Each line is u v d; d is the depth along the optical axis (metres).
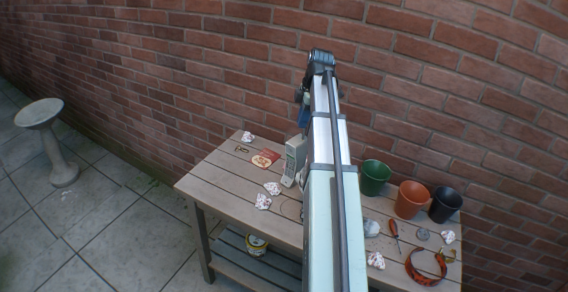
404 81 0.888
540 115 0.700
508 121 0.769
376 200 1.005
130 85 1.589
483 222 0.979
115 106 1.793
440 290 0.698
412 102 0.912
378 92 0.953
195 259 1.510
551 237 0.840
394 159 1.047
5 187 1.659
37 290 1.121
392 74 0.899
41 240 1.391
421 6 0.747
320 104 0.631
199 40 1.188
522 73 0.682
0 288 1.034
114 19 1.382
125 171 2.031
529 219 0.869
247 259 1.324
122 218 1.668
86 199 1.743
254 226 0.869
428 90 0.863
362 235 0.437
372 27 0.852
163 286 1.340
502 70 0.712
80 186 1.832
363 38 0.882
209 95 1.323
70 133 2.346
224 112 1.336
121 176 1.981
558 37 0.570
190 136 1.546
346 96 1.018
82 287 1.224
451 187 0.985
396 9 0.789
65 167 1.809
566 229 0.787
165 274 1.400
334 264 0.402
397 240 0.838
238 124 1.331
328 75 0.628
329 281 0.389
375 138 1.044
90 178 1.916
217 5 1.061
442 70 0.812
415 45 0.813
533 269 0.943
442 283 0.718
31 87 2.648
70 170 1.847
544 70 0.636
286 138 1.243
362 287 0.384
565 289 0.849
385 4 0.797
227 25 1.087
